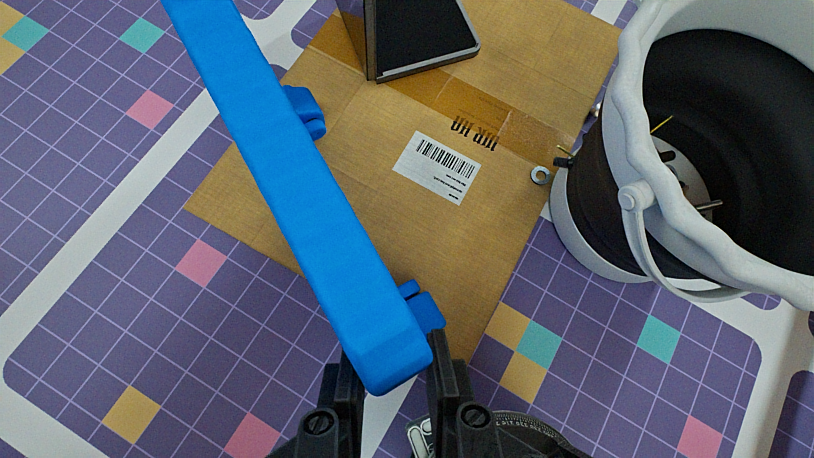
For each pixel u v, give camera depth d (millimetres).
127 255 368
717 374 376
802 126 317
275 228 380
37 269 359
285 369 351
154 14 438
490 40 454
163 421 334
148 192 385
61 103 403
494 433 121
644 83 331
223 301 363
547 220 405
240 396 343
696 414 365
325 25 445
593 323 380
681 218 210
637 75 228
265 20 446
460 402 140
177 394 340
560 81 446
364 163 404
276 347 355
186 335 353
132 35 429
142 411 335
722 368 377
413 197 398
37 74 410
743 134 351
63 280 358
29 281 356
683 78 336
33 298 352
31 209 373
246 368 349
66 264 362
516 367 365
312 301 368
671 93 354
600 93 450
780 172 331
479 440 119
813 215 303
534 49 455
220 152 401
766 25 292
